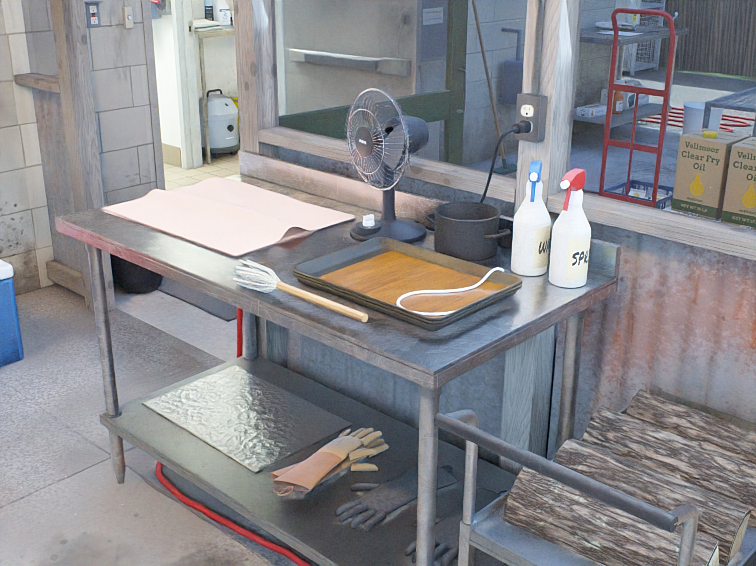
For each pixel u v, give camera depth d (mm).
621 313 2436
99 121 4581
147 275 4487
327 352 3325
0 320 3716
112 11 4484
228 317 4238
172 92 6634
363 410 2947
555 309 2062
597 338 2513
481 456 2932
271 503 2477
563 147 2391
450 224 2316
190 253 2390
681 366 2351
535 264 2231
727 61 10709
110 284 4274
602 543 1675
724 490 1824
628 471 1820
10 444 3222
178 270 2299
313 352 3382
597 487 1395
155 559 2647
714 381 2292
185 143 6677
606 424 2003
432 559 2040
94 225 2605
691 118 7488
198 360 3838
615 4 7857
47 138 4313
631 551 1646
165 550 2685
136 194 4845
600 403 2544
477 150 6947
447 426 1576
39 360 3833
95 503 2899
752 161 4262
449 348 1868
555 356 2694
